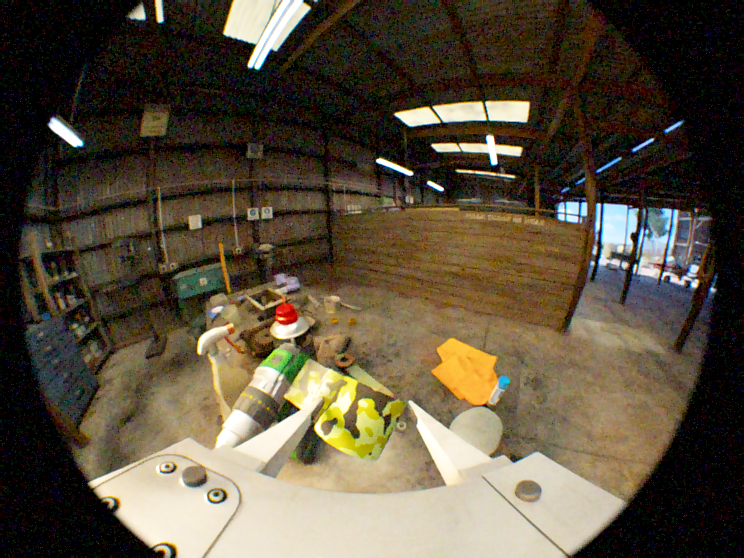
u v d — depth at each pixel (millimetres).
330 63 1517
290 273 3534
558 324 1432
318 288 3587
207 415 760
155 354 1110
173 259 1746
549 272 1472
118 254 787
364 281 3660
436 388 389
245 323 712
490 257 1996
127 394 508
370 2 531
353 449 77
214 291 2361
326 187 3658
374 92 2357
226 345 538
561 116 1042
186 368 1136
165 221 1552
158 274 1558
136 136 774
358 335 657
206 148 1744
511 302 1891
